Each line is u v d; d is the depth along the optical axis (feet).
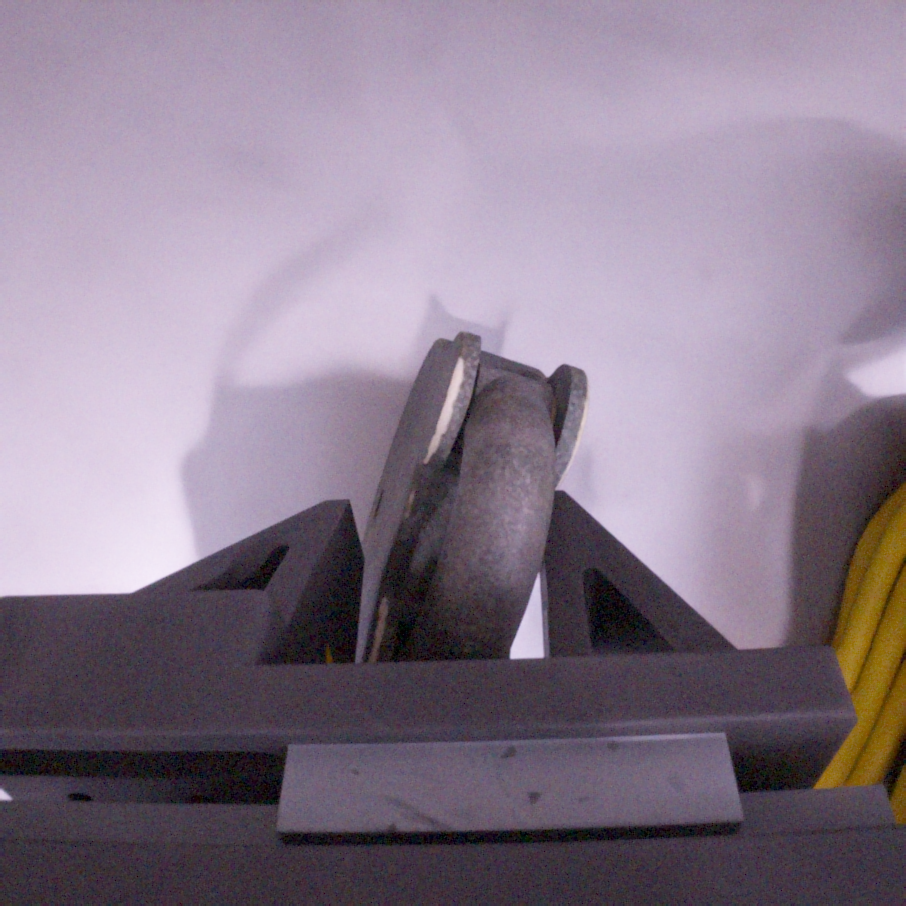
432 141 0.670
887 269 0.739
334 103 0.656
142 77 0.632
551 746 0.230
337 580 0.376
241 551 0.355
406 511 0.423
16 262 0.622
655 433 0.708
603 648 0.403
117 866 0.205
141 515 0.644
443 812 0.218
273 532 0.375
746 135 0.713
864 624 0.675
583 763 0.225
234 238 0.648
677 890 0.191
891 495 0.728
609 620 0.382
